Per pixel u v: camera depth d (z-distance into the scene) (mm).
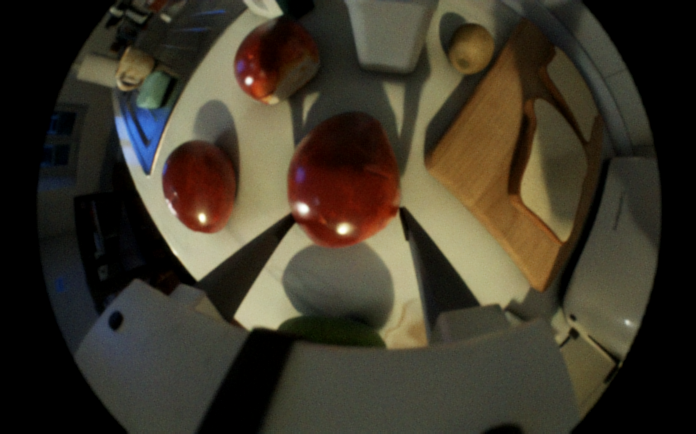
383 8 62
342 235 102
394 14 66
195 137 166
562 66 68
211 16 151
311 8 129
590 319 55
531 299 135
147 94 144
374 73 136
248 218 165
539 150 93
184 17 158
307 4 121
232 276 69
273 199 159
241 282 74
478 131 112
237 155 160
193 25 157
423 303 60
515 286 137
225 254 174
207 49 150
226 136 160
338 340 115
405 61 112
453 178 119
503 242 120
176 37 164
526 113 99
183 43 163
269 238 102
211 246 176
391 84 135
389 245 150
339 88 141
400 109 137
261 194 160
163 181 114
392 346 161
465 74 124
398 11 62
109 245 1027
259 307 176
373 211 98
